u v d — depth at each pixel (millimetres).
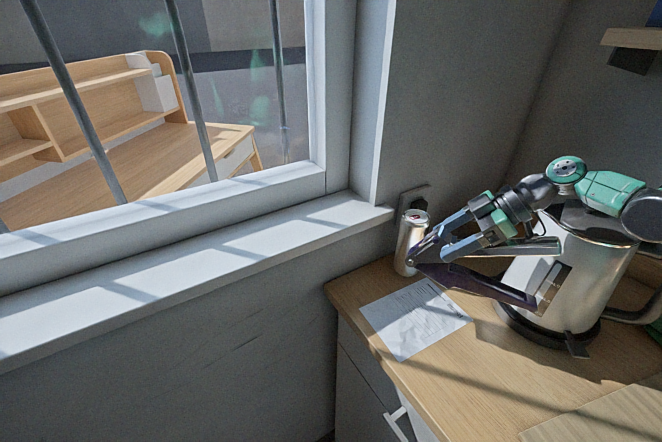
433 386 472
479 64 568
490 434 420
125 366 480
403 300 609
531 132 763
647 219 317
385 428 651
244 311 563
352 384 745
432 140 606
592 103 644
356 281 651
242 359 632
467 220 482
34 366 401
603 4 584
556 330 515
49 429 463
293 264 570
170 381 551
